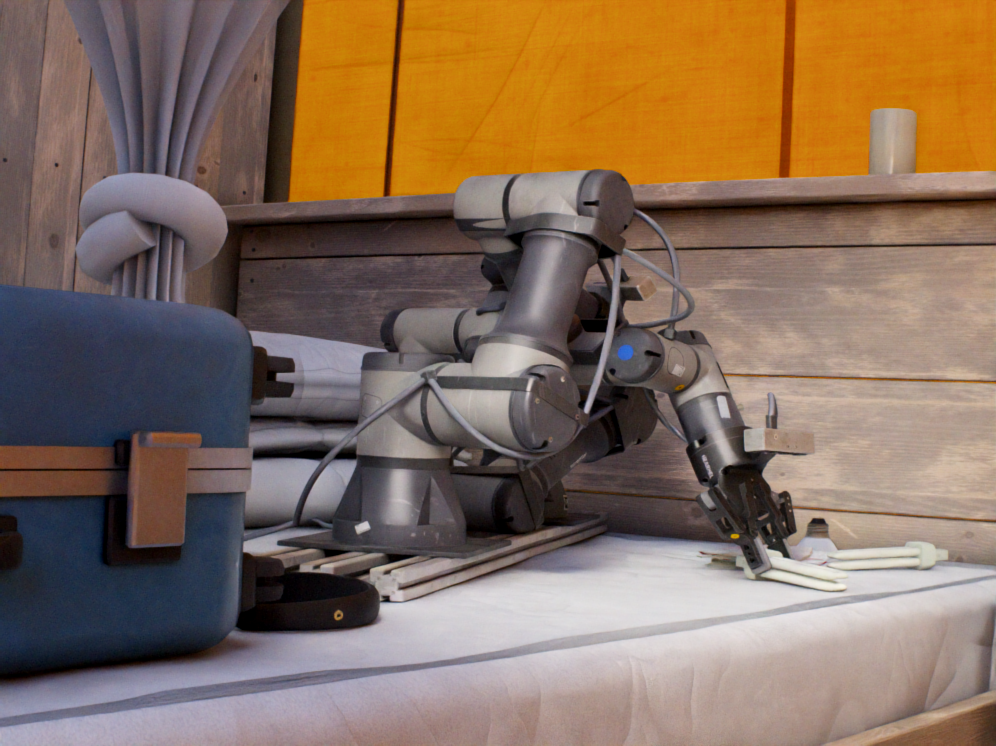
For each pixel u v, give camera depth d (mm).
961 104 2220
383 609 1356
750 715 1354
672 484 2347
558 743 1139
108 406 964
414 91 2782
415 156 2772
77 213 2611
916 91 2260
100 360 958
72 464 939
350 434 1586
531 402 1526
